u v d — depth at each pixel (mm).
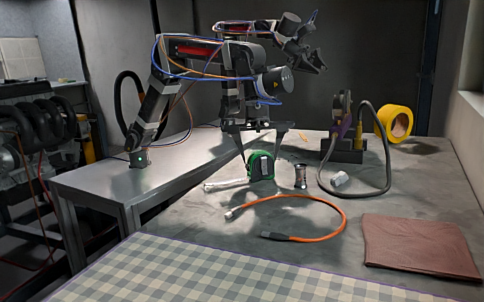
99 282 478
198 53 826
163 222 635
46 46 4268
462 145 861
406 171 812
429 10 2368
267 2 3098
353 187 741
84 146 2042
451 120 1060
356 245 534
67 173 1065
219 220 633
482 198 638
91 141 2087
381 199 680
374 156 925
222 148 1237
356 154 865
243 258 516
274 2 3074
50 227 2428
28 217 2292
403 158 898
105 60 4059
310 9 2971
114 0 3744
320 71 3105
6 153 1574
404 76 2843
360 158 864
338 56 3002
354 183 761
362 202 672
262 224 611
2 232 2146
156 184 944
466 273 447
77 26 4067
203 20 3401
